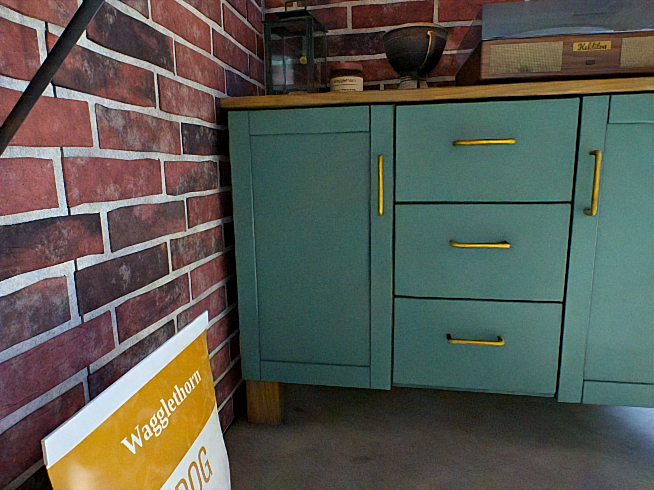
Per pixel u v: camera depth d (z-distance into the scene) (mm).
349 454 1022
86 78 611
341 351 1055
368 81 1347
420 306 997
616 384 951
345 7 1319
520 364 981
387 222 975
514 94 879
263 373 1097
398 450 1034
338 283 1026
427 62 1013
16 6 499
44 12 538
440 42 1025
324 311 1044
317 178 990
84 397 617
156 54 782
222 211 1078
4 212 489
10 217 499
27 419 520
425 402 1241
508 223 932
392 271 1023
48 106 547
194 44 926
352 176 976
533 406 1210
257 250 1046
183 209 884
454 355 1004
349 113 948
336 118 954
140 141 738
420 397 1268
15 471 505
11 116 391
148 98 760
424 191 950
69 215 586
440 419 1157
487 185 926
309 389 1326
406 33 1006
